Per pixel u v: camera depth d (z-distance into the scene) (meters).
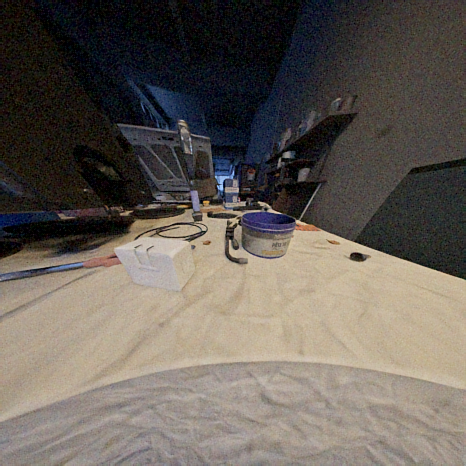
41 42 0.198
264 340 0.100
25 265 0.208
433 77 0.819
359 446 0.163
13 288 0.167
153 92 3.490
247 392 0.114
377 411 0.118
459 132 0.728
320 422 0.130
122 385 0.093
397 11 1.010
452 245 0.722
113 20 2.424
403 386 0.102
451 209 0.722
